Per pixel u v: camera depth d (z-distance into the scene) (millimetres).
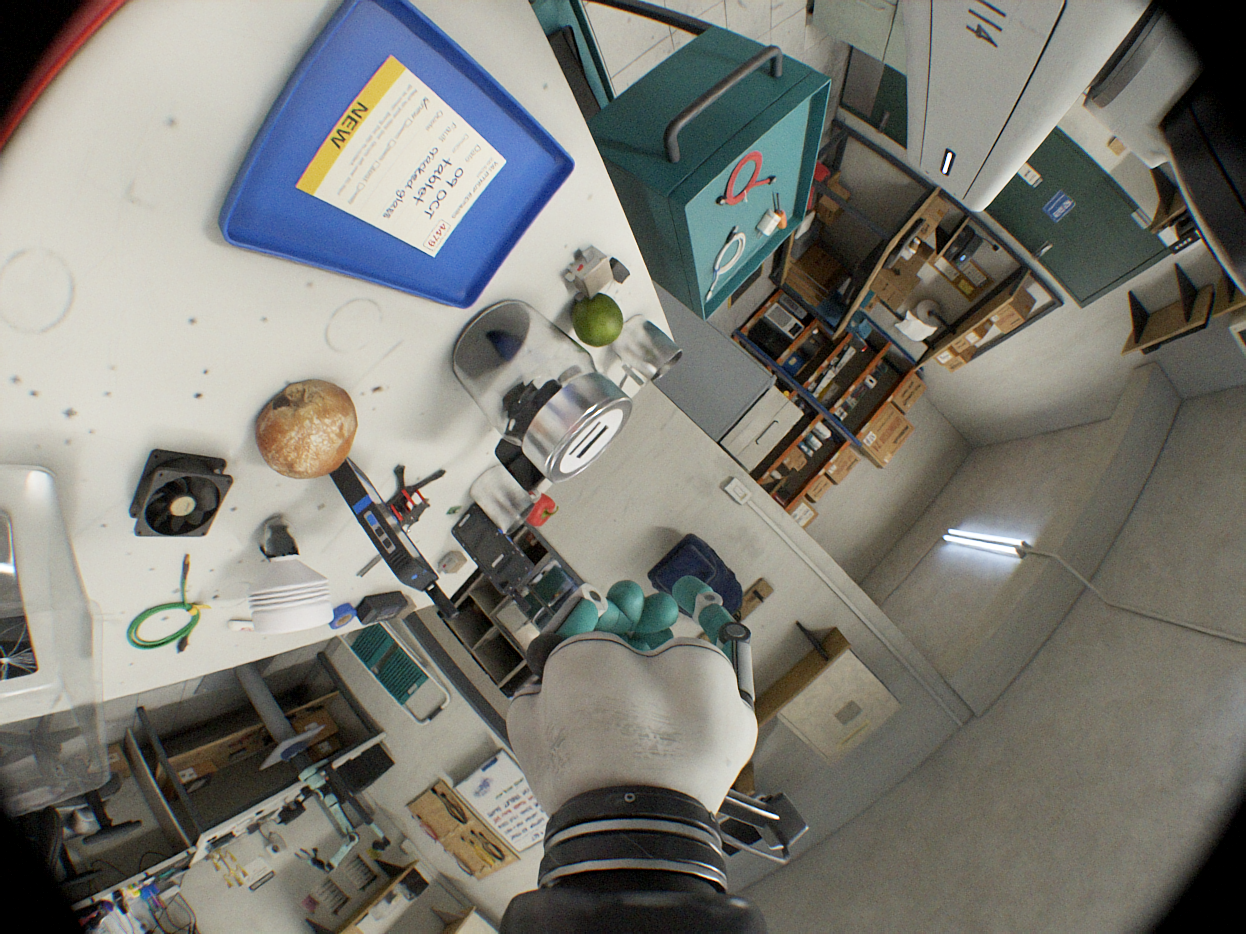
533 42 252
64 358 144
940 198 2251
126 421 211
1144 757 681
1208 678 597
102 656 276
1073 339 2045
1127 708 889
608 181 450
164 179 143
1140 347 1347
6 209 66
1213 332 970
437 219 329
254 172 187
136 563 279
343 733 2608
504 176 346
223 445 309
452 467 680
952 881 1010
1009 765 1257
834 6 1195
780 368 4720
